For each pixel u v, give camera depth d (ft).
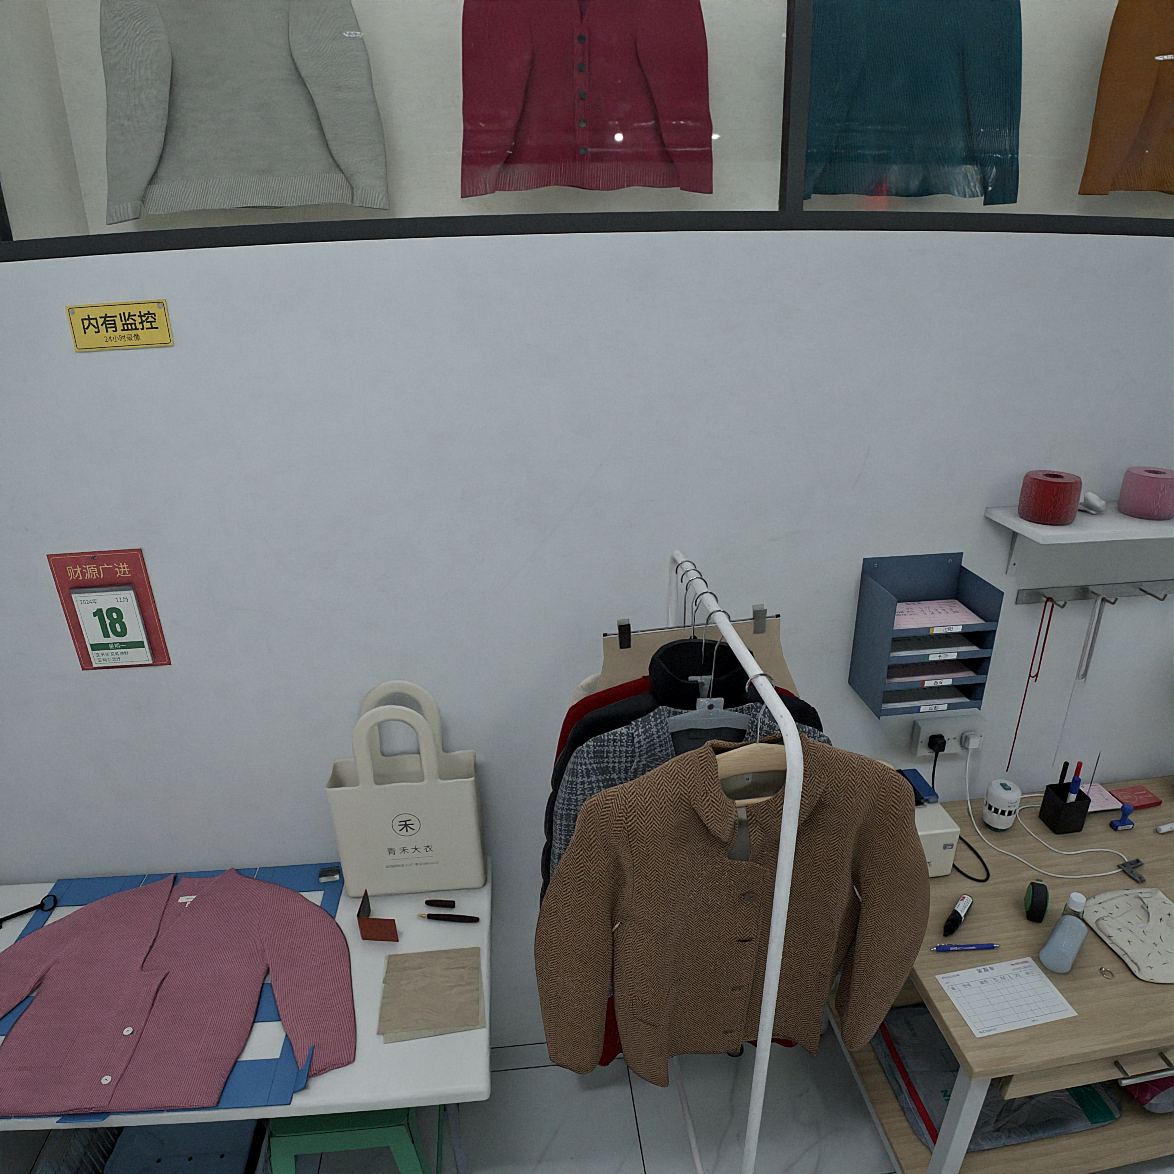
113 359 4.426
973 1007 4.460
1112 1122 5.412
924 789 5.662
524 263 4.465
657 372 4.784
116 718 5.316
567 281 4.527
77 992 4.675
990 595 5.167
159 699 5.293
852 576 5.464
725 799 3.384
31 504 4.693
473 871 5.506
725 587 5.397
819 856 3.580
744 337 4.753
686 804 3.349
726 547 5.282
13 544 4.776
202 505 4.812
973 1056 4.166
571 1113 6.366
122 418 4.559
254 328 4.448
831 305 4.728
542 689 5.563
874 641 5.314
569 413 4.828
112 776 5.491
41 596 4.926
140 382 4.492
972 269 4.721
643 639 4.569
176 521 4.833
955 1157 4.583
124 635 5.043
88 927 5.183
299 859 5.931
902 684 5.214
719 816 3.346
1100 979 4.581
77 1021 4.481
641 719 4.072
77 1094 4.022
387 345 4.563
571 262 4.488
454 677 5.455
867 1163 5.871
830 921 3.666
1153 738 6.359
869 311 4.764
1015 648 5.847
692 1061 6.786
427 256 4.397
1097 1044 4.174
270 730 5.472
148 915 5.305
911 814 3.481
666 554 5.258
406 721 4.995
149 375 4.483
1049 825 5.897
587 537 5.154
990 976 4.660
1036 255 4.723
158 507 4.787
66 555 4.823
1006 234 4.657
